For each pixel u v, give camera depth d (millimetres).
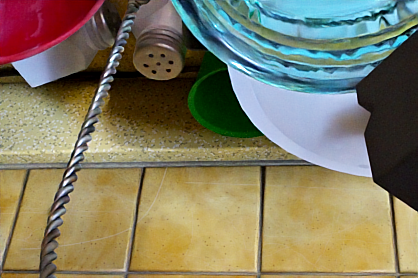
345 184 653
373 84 72
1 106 730
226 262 619
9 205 683
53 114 715
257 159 673
